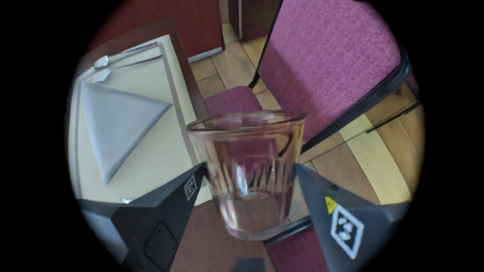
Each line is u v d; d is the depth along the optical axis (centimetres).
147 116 27.5
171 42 38.1
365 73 28.4
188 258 22.1
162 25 40.9
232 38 142.9
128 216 5.3
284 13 40.5
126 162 27.0
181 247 22.7
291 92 49.4
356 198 7.2
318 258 44.1
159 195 7.8
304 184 10.7
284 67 48.2
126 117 24.4
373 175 98.7
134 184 25.6
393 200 92.2
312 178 9.6
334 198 7.5
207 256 22.3
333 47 32.3
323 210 8.4
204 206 24.9
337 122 40.0
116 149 24.5
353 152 104.5
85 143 28.2
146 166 26.8
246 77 126.5
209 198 25.0
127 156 27.0
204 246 22.8
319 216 8.9
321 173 99.8
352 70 30.5
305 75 42.2
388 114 115.4
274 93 57.4
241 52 136.3
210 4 97.7
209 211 24.6
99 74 33.3
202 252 22.5
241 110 62.1
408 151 104.3
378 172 99.3
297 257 44.6
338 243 7.0
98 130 21.0
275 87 55.7
